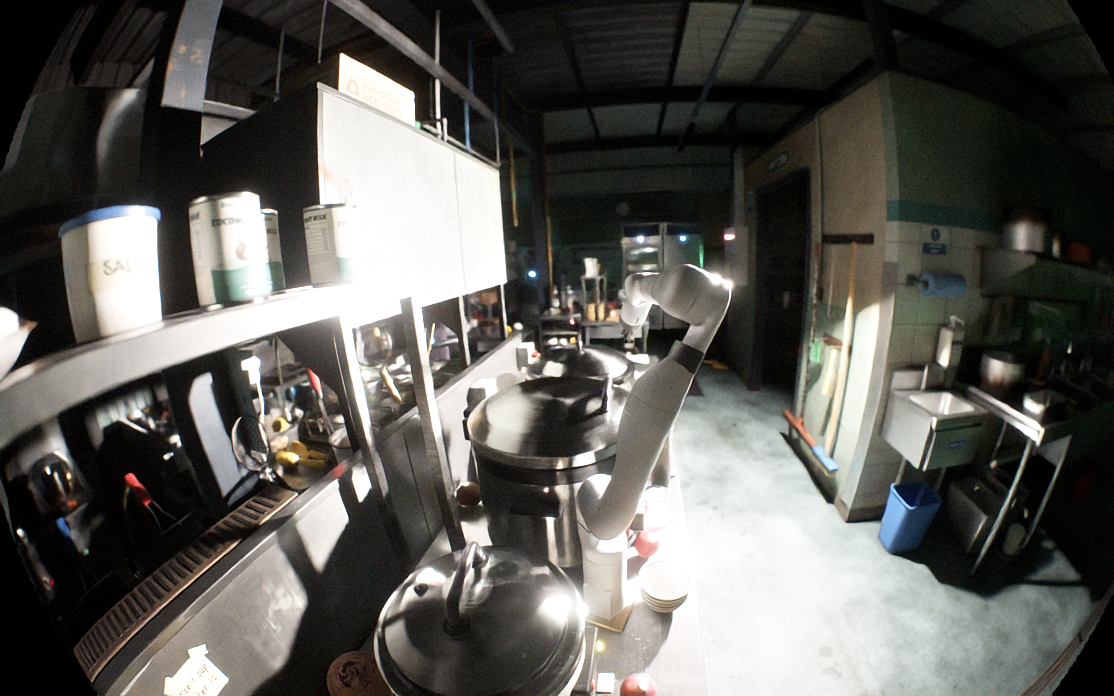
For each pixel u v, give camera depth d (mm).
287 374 2376
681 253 5964
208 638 269
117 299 163
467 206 1289
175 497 1236
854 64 2662
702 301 550
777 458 2463
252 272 284
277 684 349
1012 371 1068
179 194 573
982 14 1064
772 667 1025
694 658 555
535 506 701
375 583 669
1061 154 902
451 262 1179
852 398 1785
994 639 635
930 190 1250
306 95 570
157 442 1206
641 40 2819
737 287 4170
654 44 2849
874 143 1402
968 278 1299
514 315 6888
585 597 671
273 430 979
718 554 1678
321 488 572
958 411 1272
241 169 634
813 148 2053
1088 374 1029
